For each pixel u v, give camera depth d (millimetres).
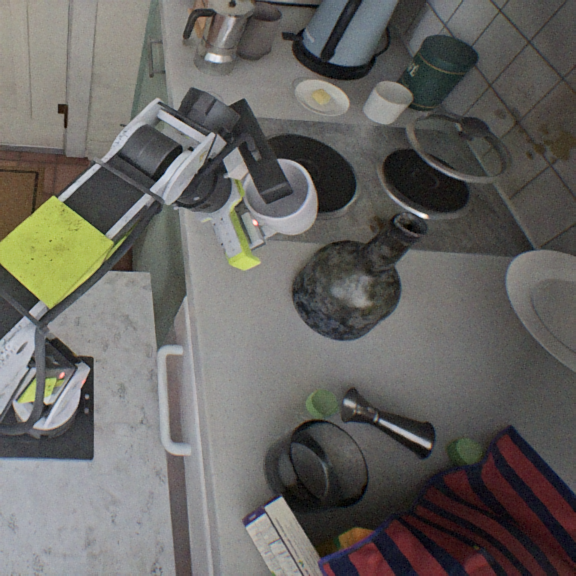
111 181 439
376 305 611
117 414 732
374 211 841
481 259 793
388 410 635
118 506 658
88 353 789
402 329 708
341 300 623
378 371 667
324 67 1070
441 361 680
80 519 647
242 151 524
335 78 1076
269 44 1074
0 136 2029
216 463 587
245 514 556
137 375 770
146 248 1359
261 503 563
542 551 513
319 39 1061
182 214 841
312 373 662
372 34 1011
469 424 629
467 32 996
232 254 534
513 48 886
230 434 608
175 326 842
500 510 567
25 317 361
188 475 689
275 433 611
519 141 860
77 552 624
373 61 1096
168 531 643
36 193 1945
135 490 671
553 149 796
